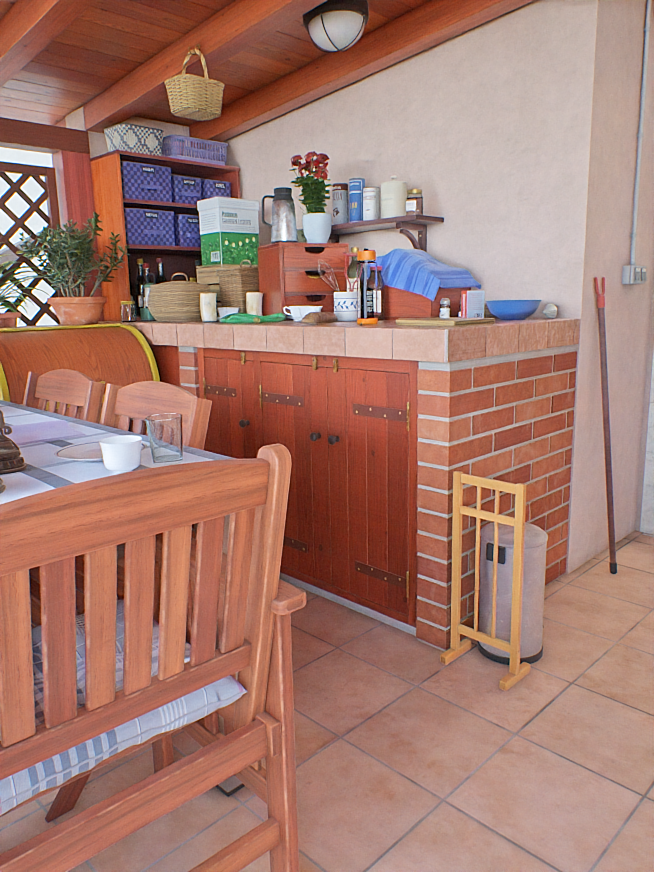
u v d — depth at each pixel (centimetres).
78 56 282.3
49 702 89.7
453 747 168.8
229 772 110.5
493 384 214.4
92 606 89.0
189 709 108.8
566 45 239.0
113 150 321.2
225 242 336.6
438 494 205.6
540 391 236.5
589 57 234.1
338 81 302.1
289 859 120.7
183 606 100.0
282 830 120.2
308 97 318.8
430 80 280.1
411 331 200.2
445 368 197.1
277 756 117.8
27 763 90.0
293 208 297.1
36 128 318.4
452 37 269.9
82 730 94.4
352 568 240.8
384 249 310.9
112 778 160.5
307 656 213.1
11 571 78.9
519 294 266.5
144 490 87.6
